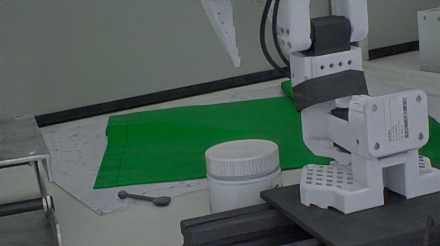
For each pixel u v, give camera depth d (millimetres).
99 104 1326
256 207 784
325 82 778
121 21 1317
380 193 736
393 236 680
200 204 913
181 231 772
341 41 790
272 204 778
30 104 1280
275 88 1368
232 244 761
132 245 826
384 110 713
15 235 868
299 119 1173
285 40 785
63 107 1301
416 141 729
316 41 782
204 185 964
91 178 1028
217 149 877
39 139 856
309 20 778
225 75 1401
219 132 1133
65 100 1300
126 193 946
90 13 1296
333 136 777
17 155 810
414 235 685
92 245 836
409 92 719
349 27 794
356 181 746
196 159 1049
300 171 982
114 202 941
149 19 1335
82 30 1295
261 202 850
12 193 1008
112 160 1079
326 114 786
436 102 1196
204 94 1383
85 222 896
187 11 1358
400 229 688
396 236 680
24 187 1025
